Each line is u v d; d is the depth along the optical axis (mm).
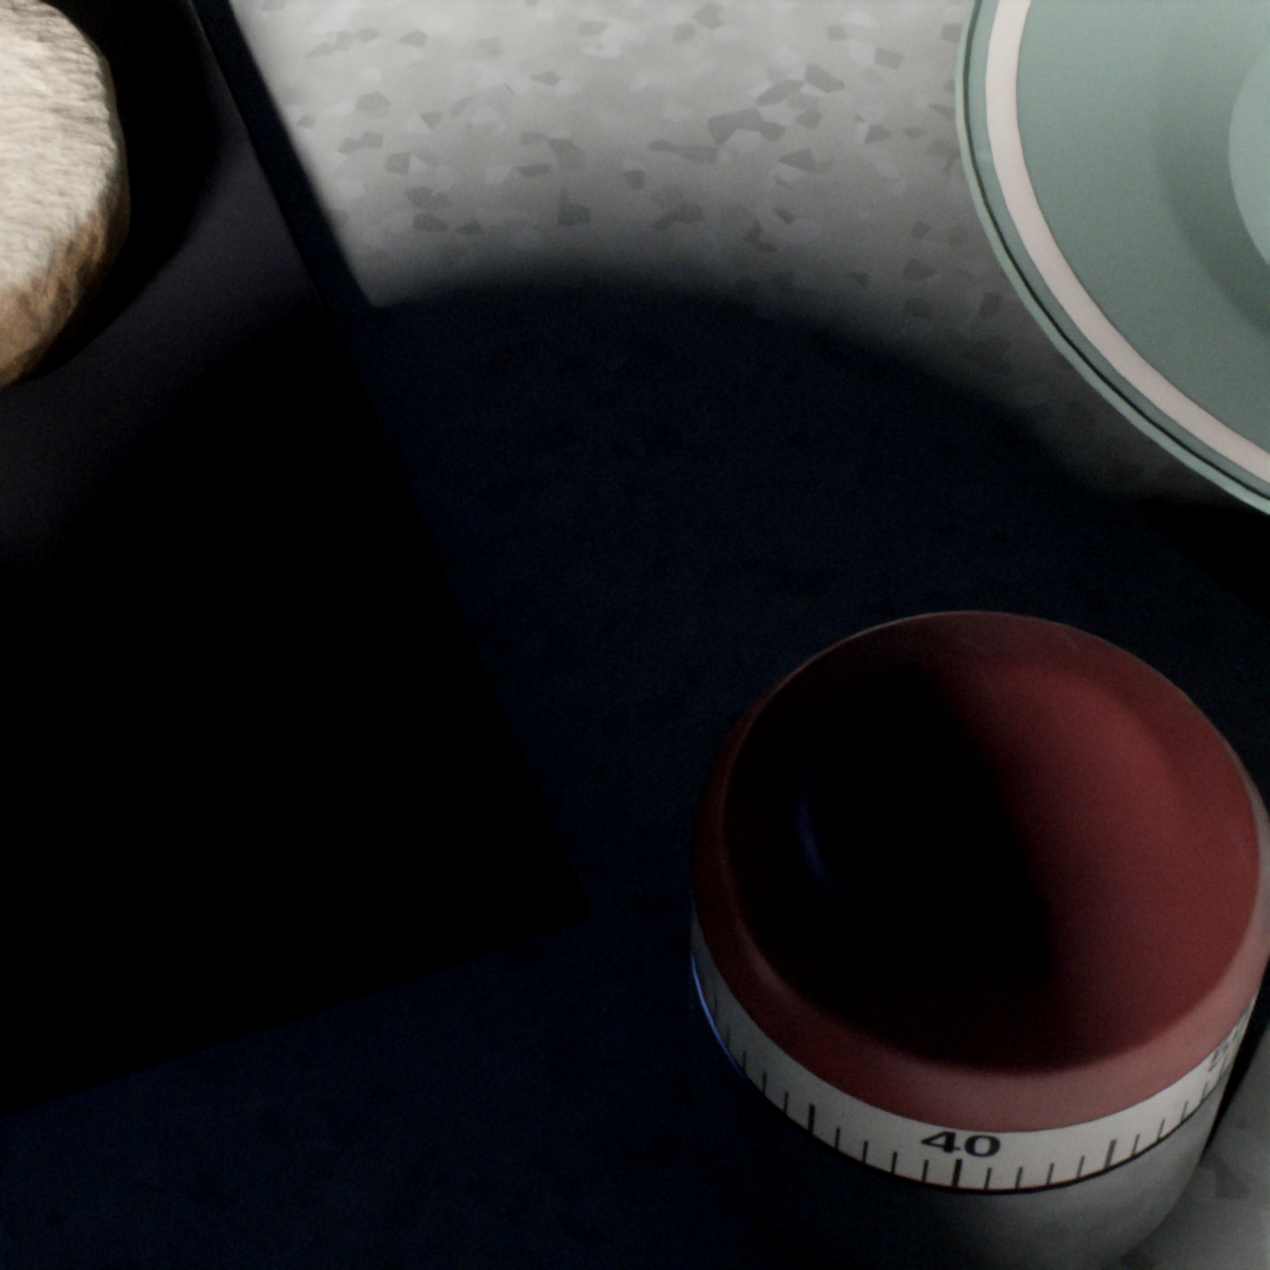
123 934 388
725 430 439
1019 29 456
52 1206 377
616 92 477
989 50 453
